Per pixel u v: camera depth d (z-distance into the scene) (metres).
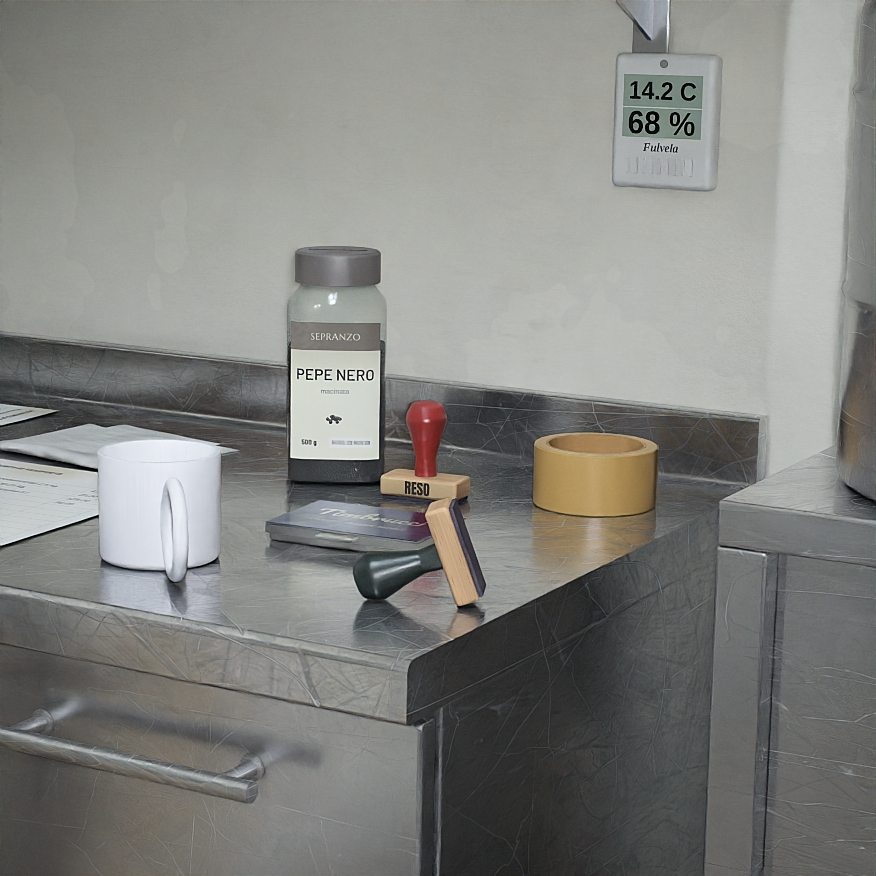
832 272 1.730
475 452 1.881
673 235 1.792
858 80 1.366
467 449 1.886
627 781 1.587
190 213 2.030
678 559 1.627
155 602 1.388
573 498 1.653
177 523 1.396
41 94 2.095
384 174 1.919
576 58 1.810
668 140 1.759
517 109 1.845
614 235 1.819
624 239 1.815
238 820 1.379
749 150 1.748
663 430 1.792
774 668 1.373
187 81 2.008
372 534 1.523
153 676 1.395
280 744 1.353
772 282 1.756
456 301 1.904
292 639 1.314
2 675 1.459
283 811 1.360
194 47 1.998
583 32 1.803
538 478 1.678
